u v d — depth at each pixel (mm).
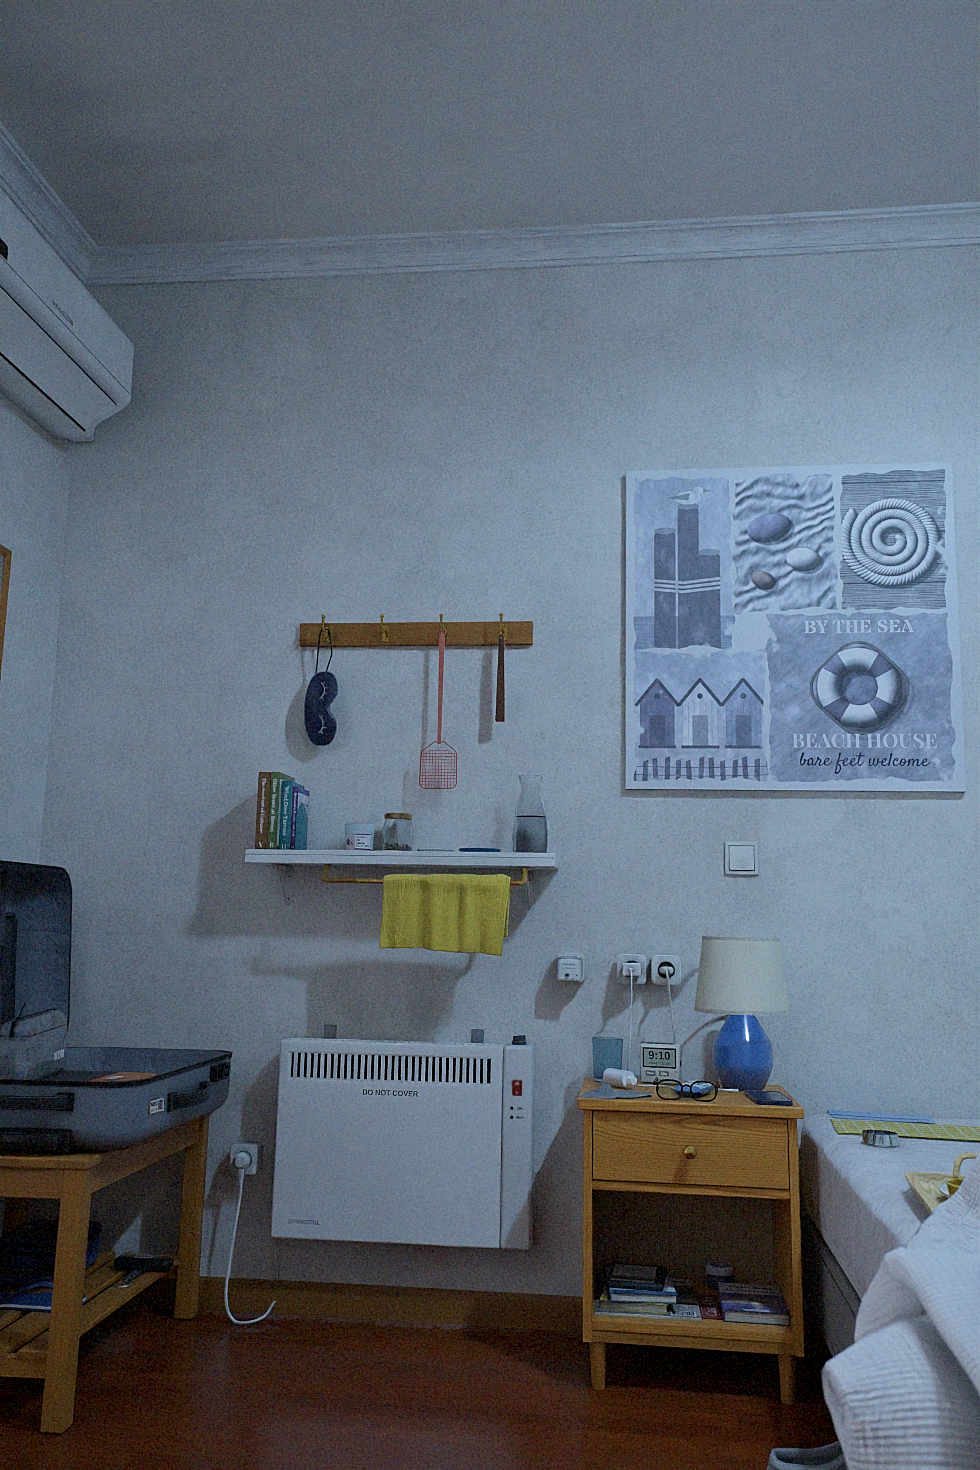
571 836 2986
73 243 3281
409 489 3188
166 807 3121
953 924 2848
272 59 2617
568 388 3183
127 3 2474
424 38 2545
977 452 3027
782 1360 2407
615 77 2647
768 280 3167
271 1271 2899
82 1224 2258
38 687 3132
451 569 3138
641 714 2996
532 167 2958
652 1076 2773
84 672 3210
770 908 2902
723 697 2979
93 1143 2308
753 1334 2411
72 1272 2235
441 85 2682
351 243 3268
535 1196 2856
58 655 3226
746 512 3049
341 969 2998
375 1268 2872
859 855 2898
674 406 3140
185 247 3315
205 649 3181
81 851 3128
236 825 3091
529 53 2581
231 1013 3013
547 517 3131
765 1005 2662
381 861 2880
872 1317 1238
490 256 3252
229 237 3285
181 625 3200
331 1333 2741
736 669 2986
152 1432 2207
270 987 3012
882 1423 987
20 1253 2608
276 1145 2856
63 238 3239
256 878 3062
